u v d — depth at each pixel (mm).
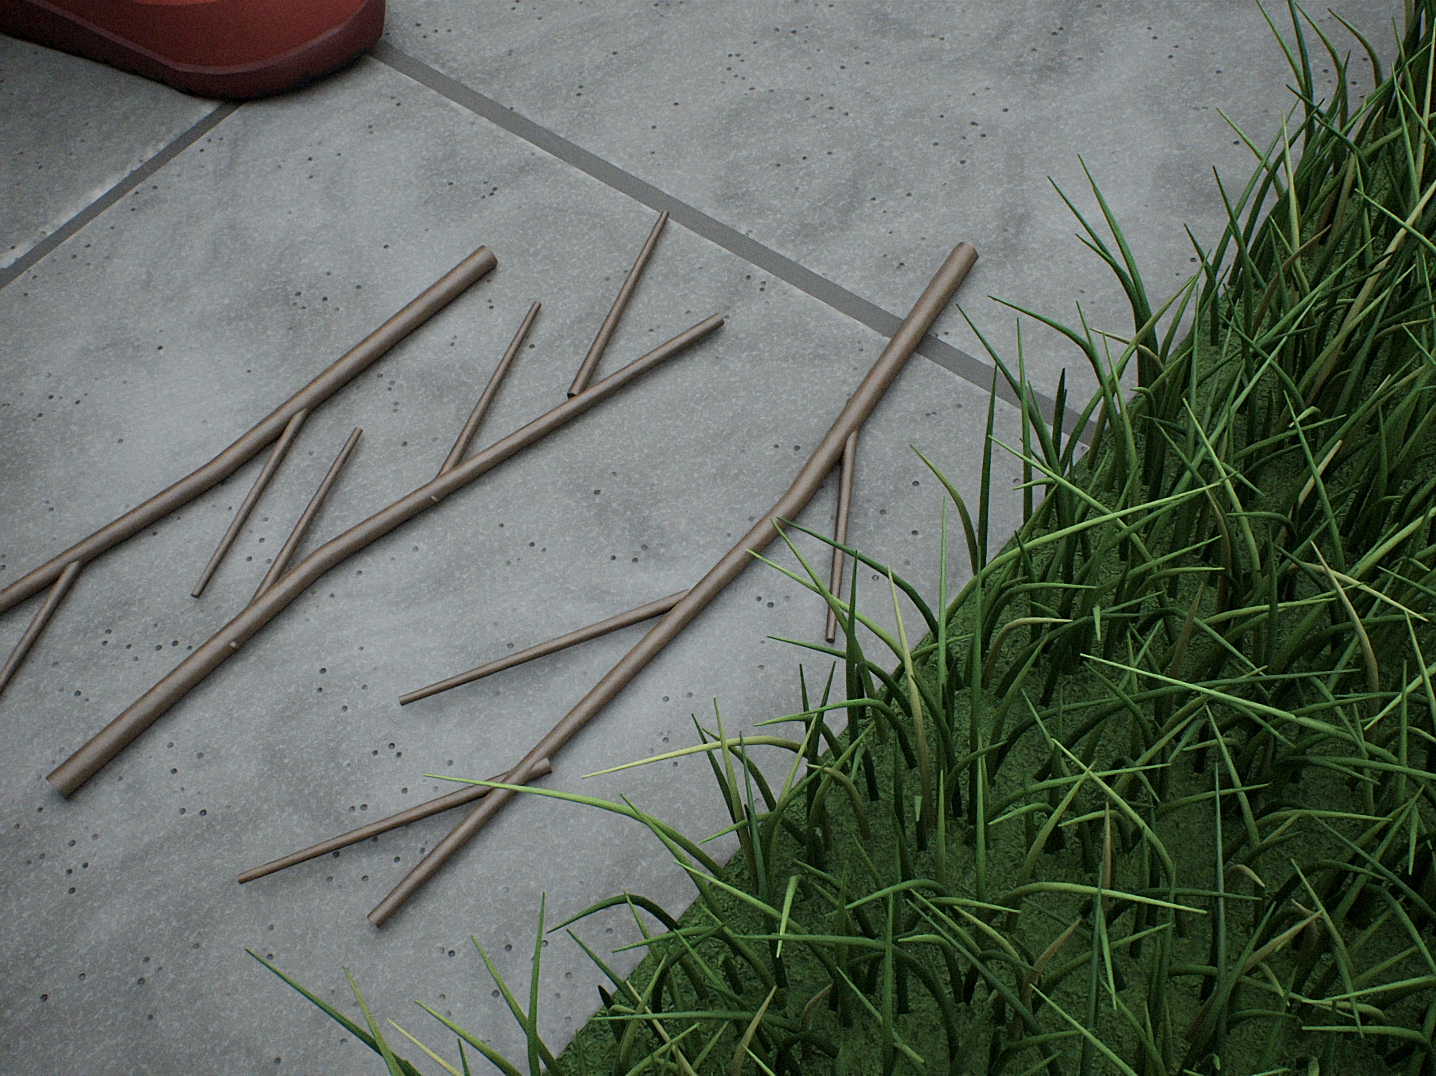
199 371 661
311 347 661
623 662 544
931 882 441
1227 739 454
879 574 561
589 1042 476
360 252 688
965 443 588
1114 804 452
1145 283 620
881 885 438
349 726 556
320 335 664
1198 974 437
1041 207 650
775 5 745
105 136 756
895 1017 468
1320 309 553
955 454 586
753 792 521
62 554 604
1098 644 528
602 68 737
